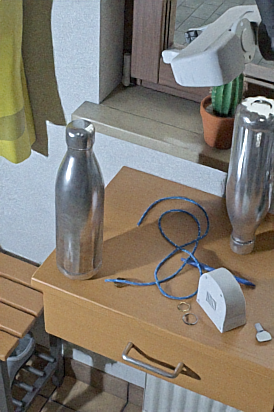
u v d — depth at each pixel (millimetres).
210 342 1175
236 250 1318
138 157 1493
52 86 1480
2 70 1344
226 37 933
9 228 1819
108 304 1228
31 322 1677
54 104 1507
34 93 1513
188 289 1262
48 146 1587
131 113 1432
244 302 1167
